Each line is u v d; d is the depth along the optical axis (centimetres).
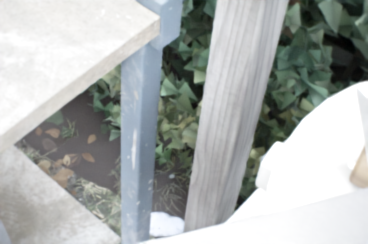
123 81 88.0
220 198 97.1
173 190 155.4
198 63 112.0
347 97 41.6
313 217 5.1
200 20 126.2
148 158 101.1
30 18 72.2
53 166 157.3
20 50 69.0
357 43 90.3
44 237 122.1
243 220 5.4
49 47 69.5
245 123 85.4
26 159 133.0
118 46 70.3
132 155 99.2
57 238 122.2
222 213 102.8
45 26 71.5
